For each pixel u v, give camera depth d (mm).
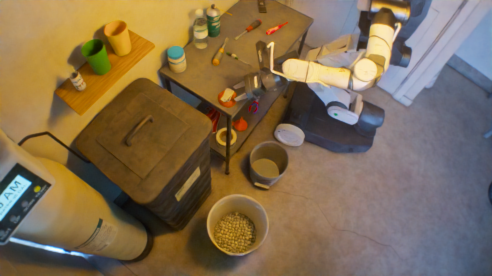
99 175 1310
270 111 2096
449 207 1814
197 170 1219
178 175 1039
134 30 997
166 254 1596
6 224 478
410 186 1881
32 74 707
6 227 481
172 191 1081
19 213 503
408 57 1262
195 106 1879
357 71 906
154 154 980
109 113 1051
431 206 1814
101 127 1022
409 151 2014
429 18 1561
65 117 922
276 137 1942
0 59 588
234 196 1436
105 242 985
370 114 1730
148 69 1216
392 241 1693
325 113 1916
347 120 1787
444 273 1587
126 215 1237
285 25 1453
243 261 1608
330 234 1706
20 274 742
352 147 1856
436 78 2239
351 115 1741
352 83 935
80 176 1175
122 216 1152
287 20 1473
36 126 817
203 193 1575
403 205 1812
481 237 1706
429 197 1846
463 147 2065
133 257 1411
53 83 797
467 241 1693
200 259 1597
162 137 1012
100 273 1475
